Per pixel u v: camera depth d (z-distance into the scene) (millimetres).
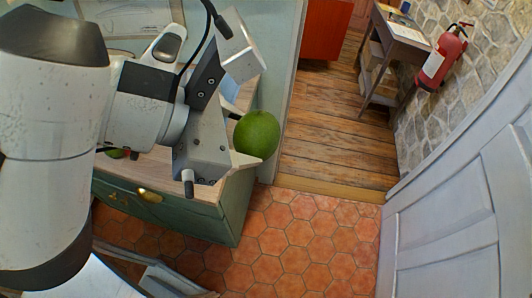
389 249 1079
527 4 360
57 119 71
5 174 53
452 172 732
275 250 1193
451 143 818
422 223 861
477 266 454
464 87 881
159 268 953
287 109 897
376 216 1325
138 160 509
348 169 1513
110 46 704
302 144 1609
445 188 762
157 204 673
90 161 107
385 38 1305
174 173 203
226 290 1051
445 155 803
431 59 993
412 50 1179
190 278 1068
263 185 1416
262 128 262
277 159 1226
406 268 860
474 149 618
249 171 1011
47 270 76
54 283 80
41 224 73
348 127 1729
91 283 348
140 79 160
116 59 158
